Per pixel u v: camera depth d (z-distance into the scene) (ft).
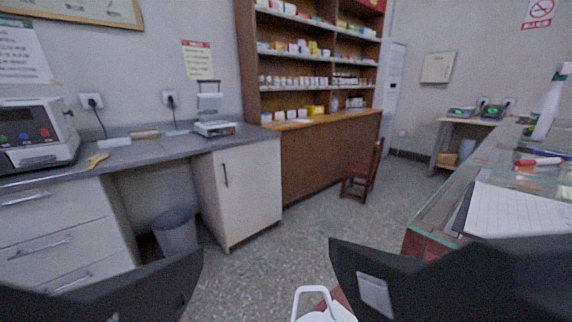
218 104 4.534
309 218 6.161
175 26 4.418
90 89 3.834
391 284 0.189
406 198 7.204
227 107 5.688
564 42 6.430
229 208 4.430
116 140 3.898
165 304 0.224
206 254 4.875
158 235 4.181
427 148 10.109
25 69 3.286
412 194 7.462
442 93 9.106
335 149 7.409
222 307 3.710
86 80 3.768
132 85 4.217
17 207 2.414
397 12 9.637
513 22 7.098
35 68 3.348
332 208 6.651
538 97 7.092
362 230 5.641
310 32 6.819
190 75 4.862
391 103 10.032
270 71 6.223
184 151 3.420
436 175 8.995
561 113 6.810
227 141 3.981
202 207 5.662
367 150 9.202
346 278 0.273
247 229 4.951
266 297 3.880
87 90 3.811
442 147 9.618
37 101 2.459
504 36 7.331
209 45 4.953
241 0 4.764
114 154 3.269
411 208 6.623
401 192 7.604
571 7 6.188
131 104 4.291
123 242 3.256
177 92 4.786
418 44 9.327
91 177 2.780
